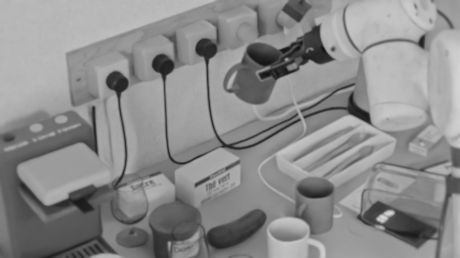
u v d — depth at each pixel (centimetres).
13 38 199.3
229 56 237.3
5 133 190.8
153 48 214.2
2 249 201.2
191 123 238.8
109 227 215.7
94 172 183.1
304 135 244.1
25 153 187.0
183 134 238.7
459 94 122.3
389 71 181.5
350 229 214.1
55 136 190.0
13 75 202.9
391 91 180.4
